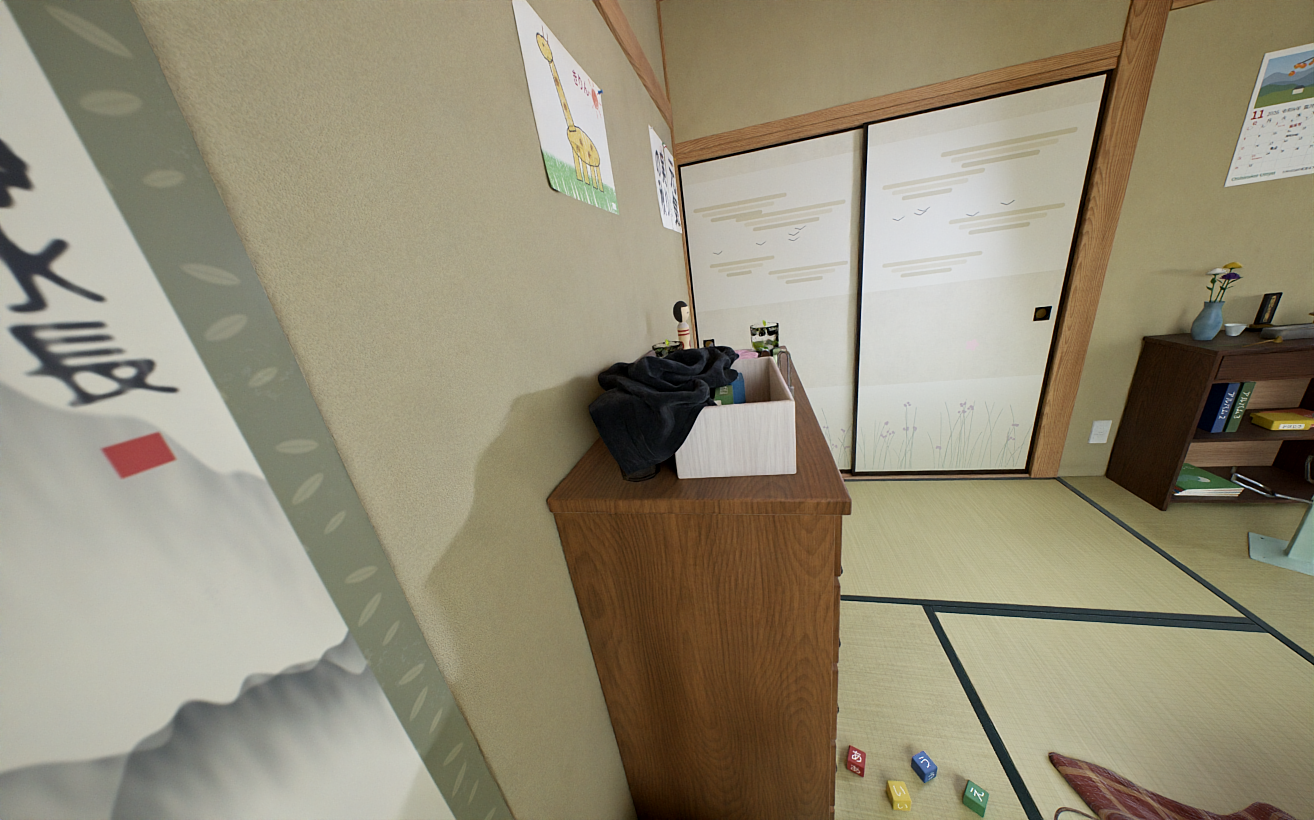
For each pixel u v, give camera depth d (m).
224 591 0.227
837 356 2.070
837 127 1.687
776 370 0.649
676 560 0.575
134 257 0.199
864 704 1.154
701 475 0.568
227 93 0.247
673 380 0.622
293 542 0.261
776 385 0.643
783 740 0.671
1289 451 1.727
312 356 0.286
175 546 0.209
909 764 1.009
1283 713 0.999
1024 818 0.890
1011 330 1.835
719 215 1.943
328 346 0.297
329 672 0.279
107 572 0.187
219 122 0.243
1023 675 1.167
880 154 1.698
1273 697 1.033
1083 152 1.561
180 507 0.211
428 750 0.354
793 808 0.736
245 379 0.240
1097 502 1.802
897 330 1.937
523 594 0.518
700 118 1.780
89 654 0.181
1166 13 1.371
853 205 1.811
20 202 0.169
